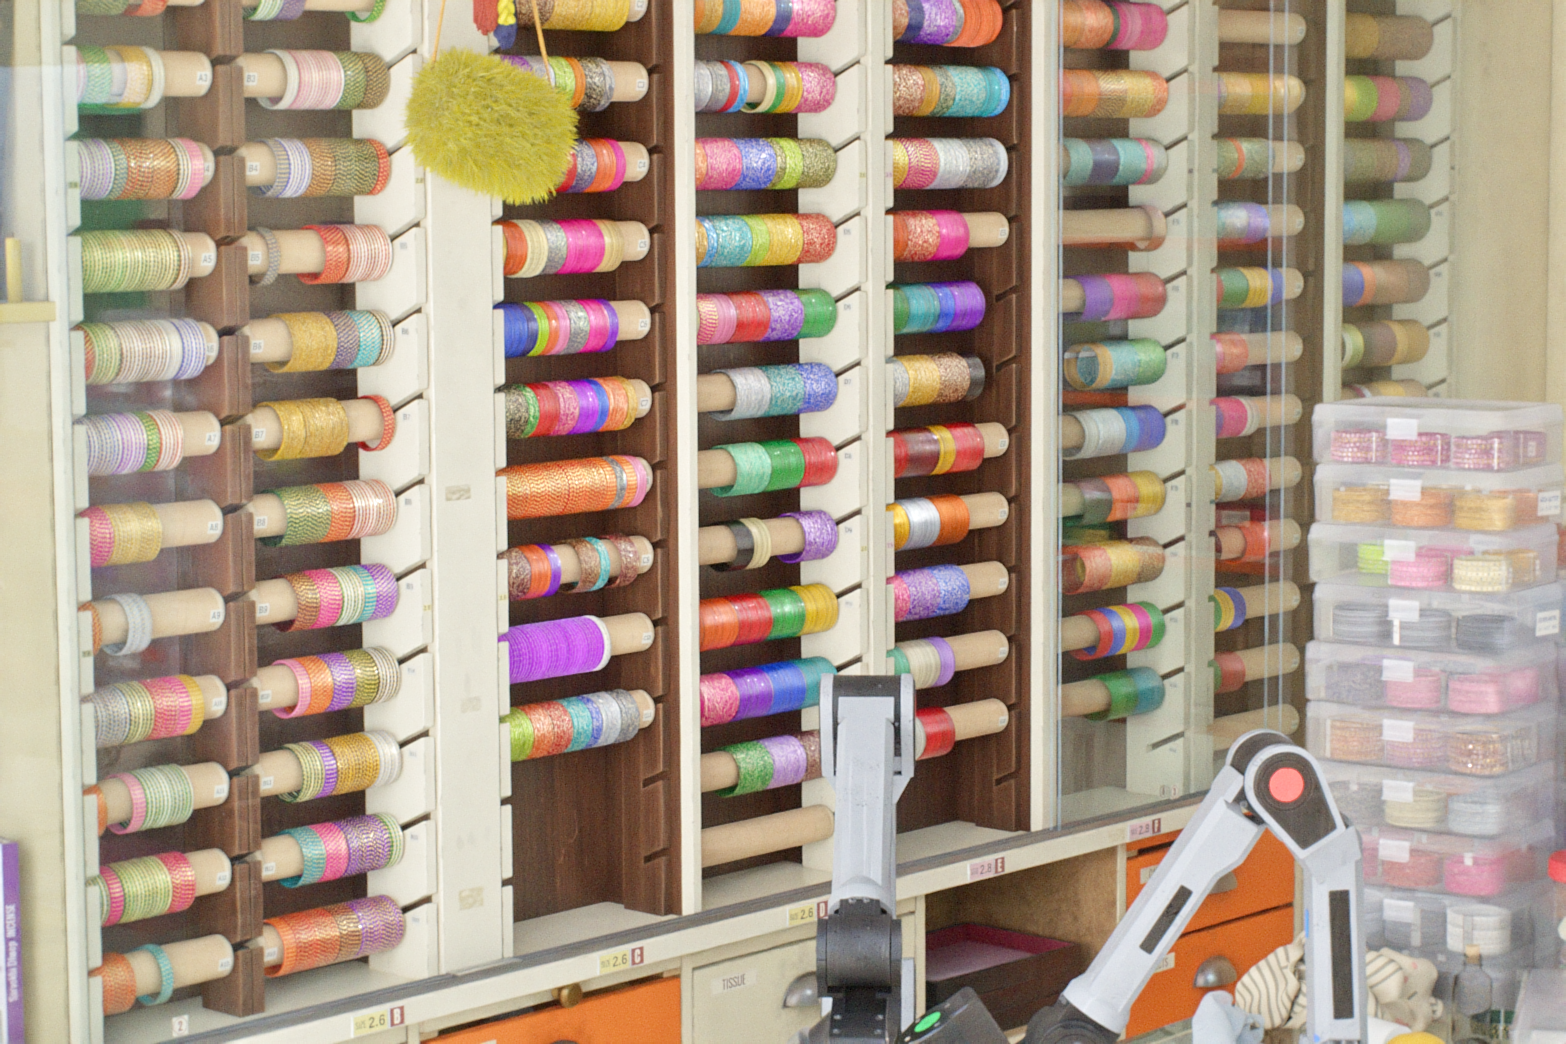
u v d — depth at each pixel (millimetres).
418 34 3836
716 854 4354
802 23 4361
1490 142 5544
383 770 3915
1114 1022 2681
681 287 4186
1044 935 5032
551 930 4208
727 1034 4329
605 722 4176
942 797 4859
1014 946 4990
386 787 3965
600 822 4350
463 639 3943
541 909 4283
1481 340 5564
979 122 4731
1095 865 4956
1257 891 5195
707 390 4284
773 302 4358
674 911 4287
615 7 4107
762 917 4302
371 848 3908
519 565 4054
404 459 3896
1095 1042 2670
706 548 4301
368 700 3903
